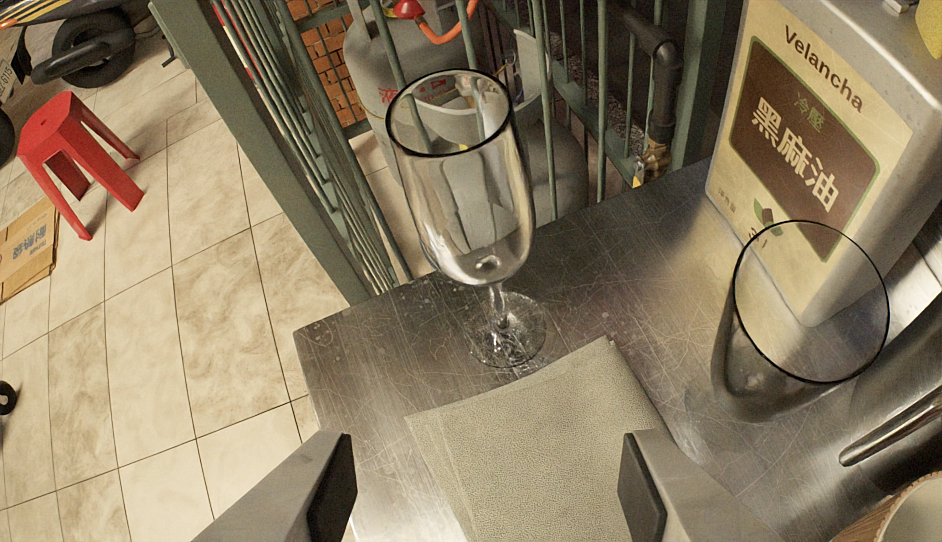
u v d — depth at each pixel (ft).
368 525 1.181
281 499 0.319
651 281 1.366
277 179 1.684
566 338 1.331
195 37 1.199
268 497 0.320
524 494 1.149
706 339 1.270
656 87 1.726
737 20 7.154
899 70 0.638
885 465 0.938
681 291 1.340
